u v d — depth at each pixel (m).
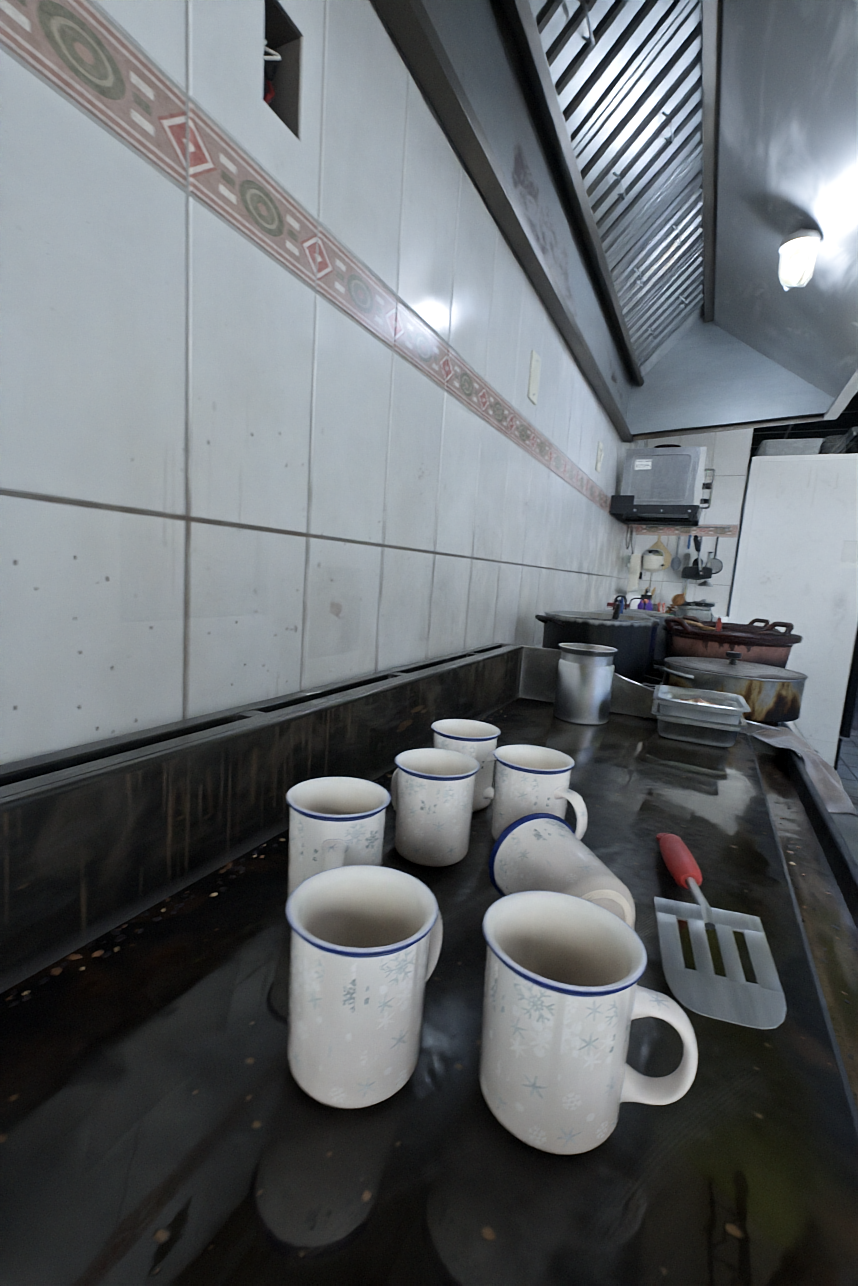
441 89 0.892
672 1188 0.287
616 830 0.688
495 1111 0.309
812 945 0.546
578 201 1.546
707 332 2.770
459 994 0.404
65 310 0.470
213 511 0.628
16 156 0.430
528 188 1.335
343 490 0.838
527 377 1.513
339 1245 0.254
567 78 1.234
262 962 0.423
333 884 0.364
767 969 0.430
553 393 1.746
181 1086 0.322
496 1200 0.276
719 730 1.072
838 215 1.585
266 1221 0.261
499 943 0.340
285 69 0.681
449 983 0.414
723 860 0.632
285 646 0.763
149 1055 0.340
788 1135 0.320
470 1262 0.251
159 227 0.535
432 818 0.557
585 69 1.238
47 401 0.465
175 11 0.528
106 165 0.487
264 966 0.419
